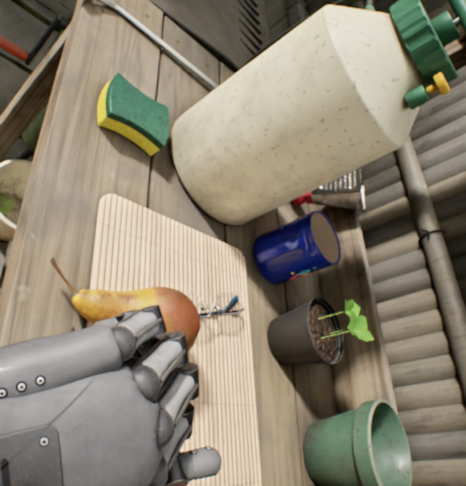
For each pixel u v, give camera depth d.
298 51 0.426
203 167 0.515
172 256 0.478
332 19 0.412
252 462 0.454
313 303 0.556
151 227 0.469
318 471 0.511
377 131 0.419
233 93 0.484
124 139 0.494
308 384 0.600
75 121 0.446
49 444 0.136
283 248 0.539
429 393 0.740
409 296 0.834
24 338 0.325
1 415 0.133
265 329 0.569
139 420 0.156
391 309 0.847
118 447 0.150
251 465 0.451
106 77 0.509
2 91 1.369
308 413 0.574
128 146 0.495
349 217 0.739
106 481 0.148
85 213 0.414
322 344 0.529
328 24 0.407
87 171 0.434
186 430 0.208
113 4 0.560
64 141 0.425
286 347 0.538
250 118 0.464
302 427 0.553
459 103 0.891
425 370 0.759
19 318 0.327
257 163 0.481
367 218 0.962
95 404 0.148
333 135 0.431
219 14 0.865
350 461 0.476
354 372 0.634
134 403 0.156
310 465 0.520
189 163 0.525
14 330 0.321
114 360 0.157
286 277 0.598
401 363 0.802
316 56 0.410
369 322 0.645
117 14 0.573
